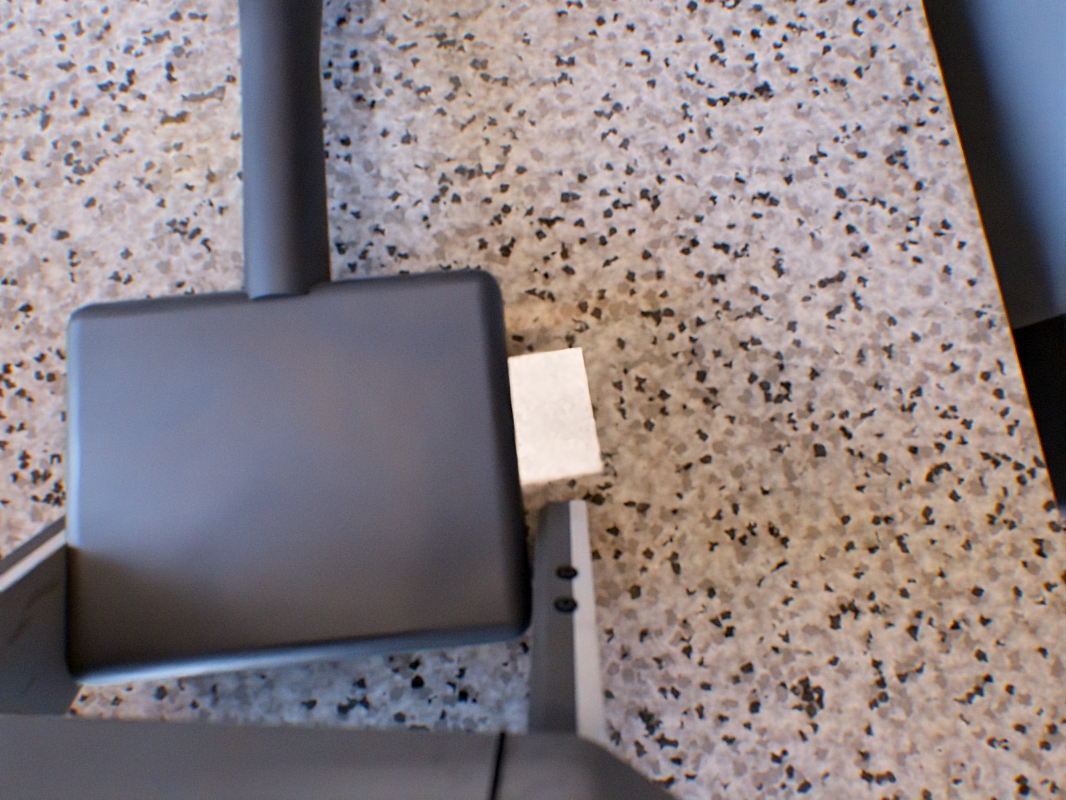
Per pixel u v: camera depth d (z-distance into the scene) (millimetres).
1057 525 147
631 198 156
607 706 140
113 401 110
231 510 107
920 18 164
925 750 140
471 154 157
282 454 109
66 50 158
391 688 140
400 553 107
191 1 161
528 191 155
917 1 164
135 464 108
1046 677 142
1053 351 185
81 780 55
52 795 54
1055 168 175
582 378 150
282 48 121
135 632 104
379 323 112
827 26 163
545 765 56
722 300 153
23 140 155
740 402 149
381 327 112
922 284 154
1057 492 191
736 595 144
